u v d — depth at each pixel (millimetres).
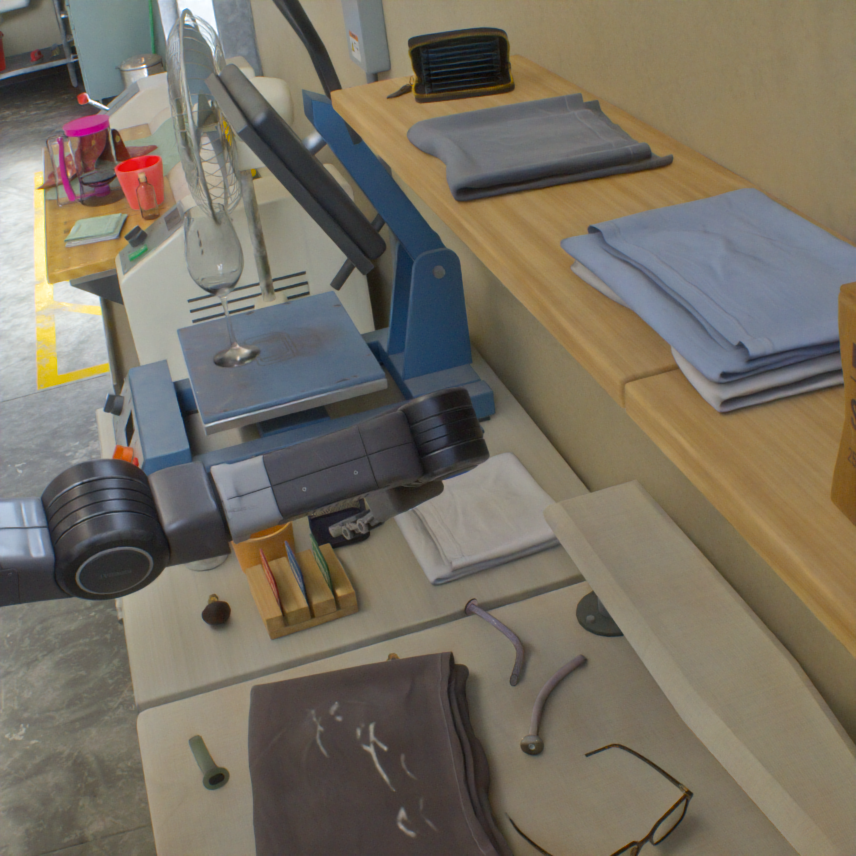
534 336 1722
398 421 1087
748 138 996
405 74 2044
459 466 1082
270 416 1681
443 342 1833
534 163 1046
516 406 1830
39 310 4738
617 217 973
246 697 1350
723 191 996
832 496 607
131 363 2741
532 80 1358
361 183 1702
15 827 2395
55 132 7122
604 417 1524
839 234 896
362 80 2384
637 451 1442
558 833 1131
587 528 1293
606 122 1160
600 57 1246
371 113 1321
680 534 1266
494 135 1159
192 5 6292
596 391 1529
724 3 971
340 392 1696
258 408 1671
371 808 1142
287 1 1495
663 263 819
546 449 1717
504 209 1018
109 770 2514
